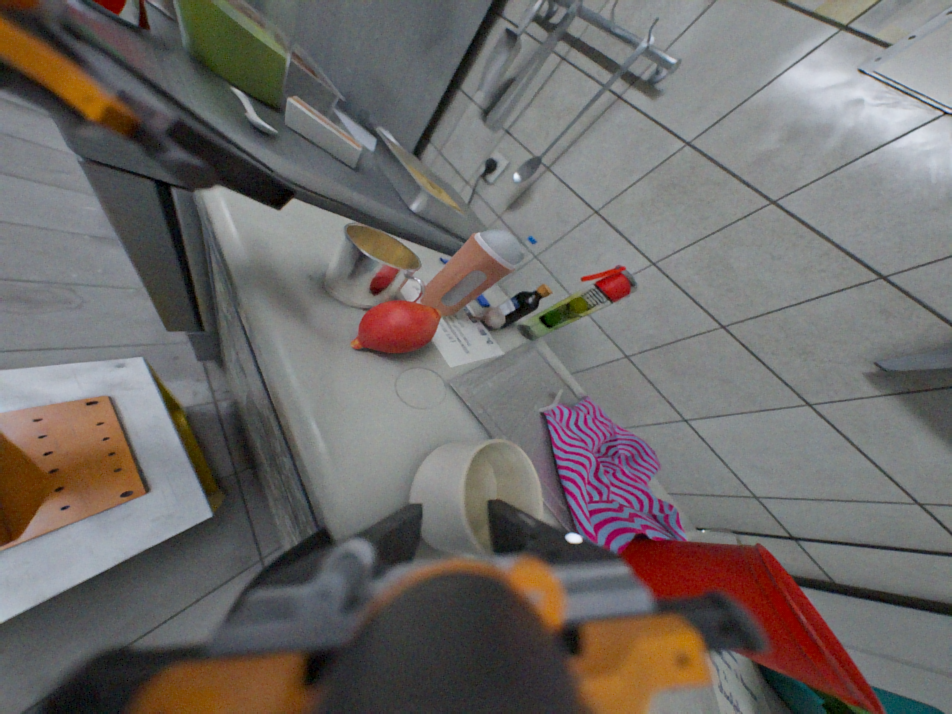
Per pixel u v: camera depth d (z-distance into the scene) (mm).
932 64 294
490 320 384
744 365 449
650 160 478
